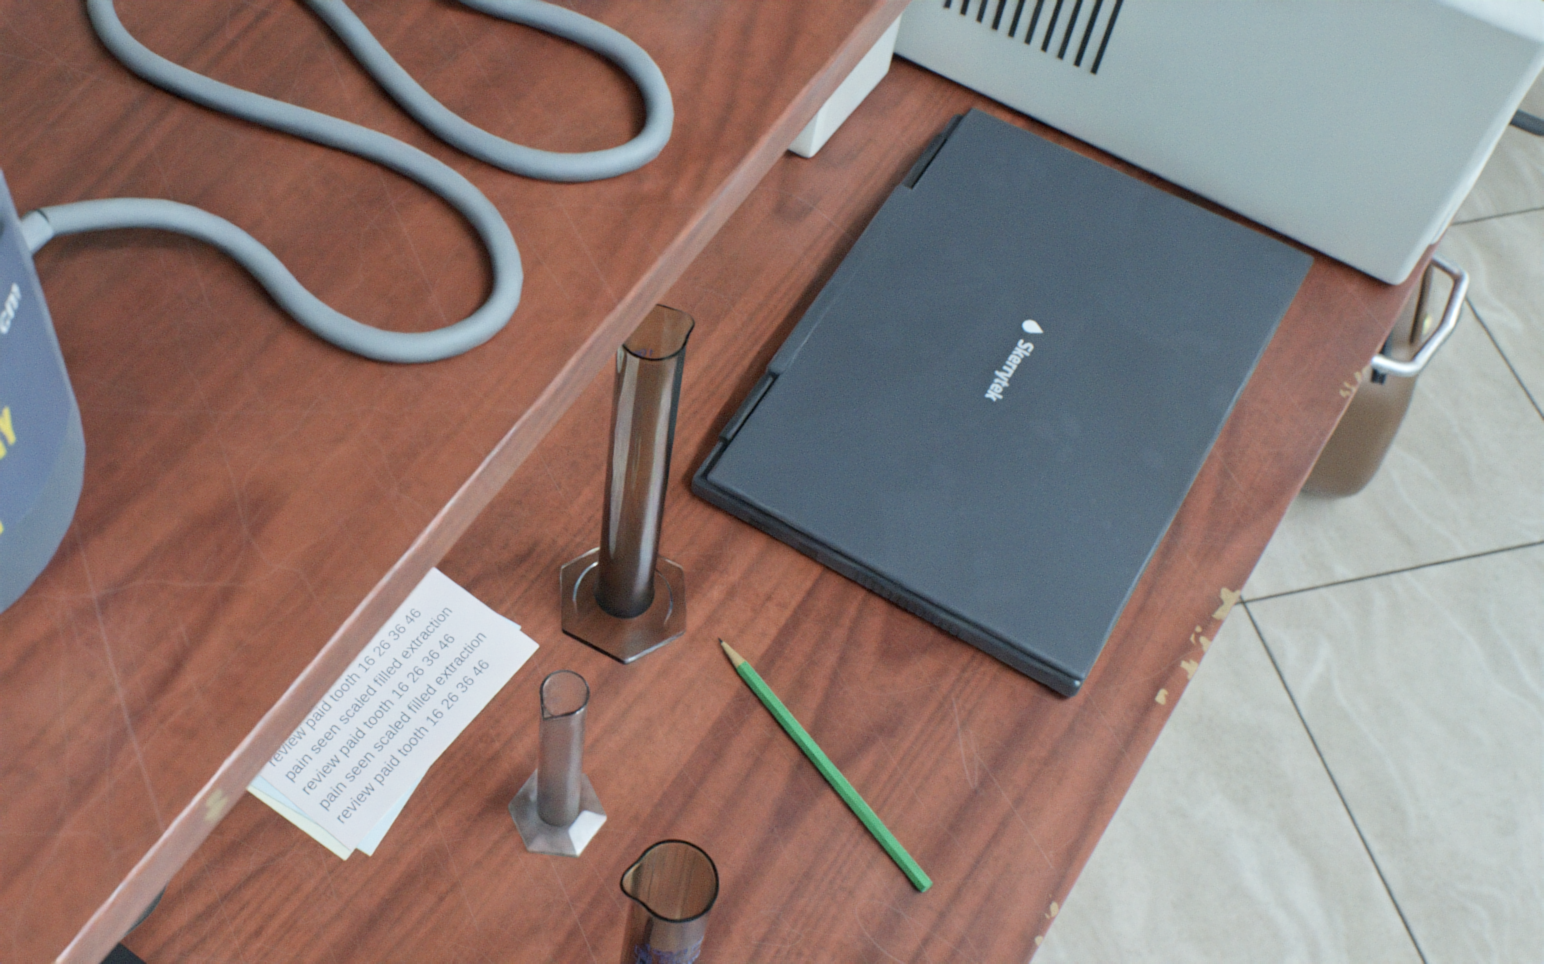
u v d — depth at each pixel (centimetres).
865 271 105.5
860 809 89.6
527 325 49.6
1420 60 95.5
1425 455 189.7
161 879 42.7
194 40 56.0
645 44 55.4
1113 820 168.6
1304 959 161.1
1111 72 108.2
